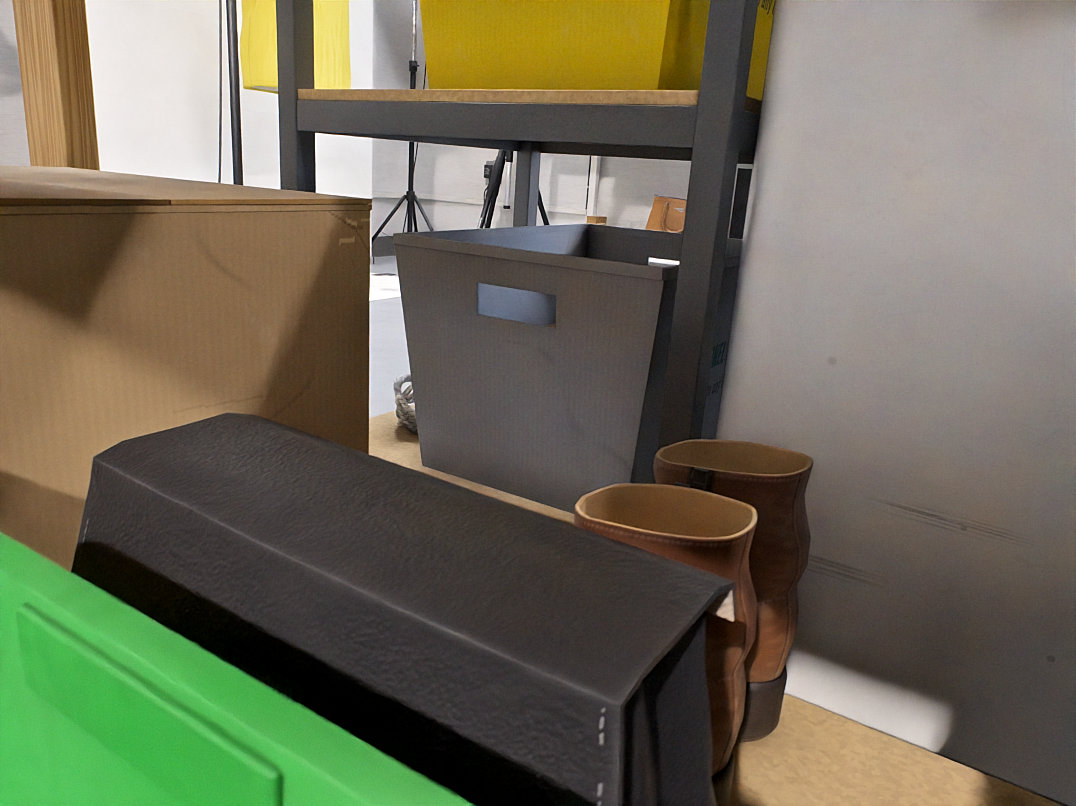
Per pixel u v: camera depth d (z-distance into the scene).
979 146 0.555
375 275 3.367
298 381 0.599
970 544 0.610
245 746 0.159
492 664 0.212
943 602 0.630
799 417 0.664
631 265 0.733
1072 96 0.520
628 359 0.767
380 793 0.145
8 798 0.230
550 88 0.772
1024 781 0.623
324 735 0.158
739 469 0.507
